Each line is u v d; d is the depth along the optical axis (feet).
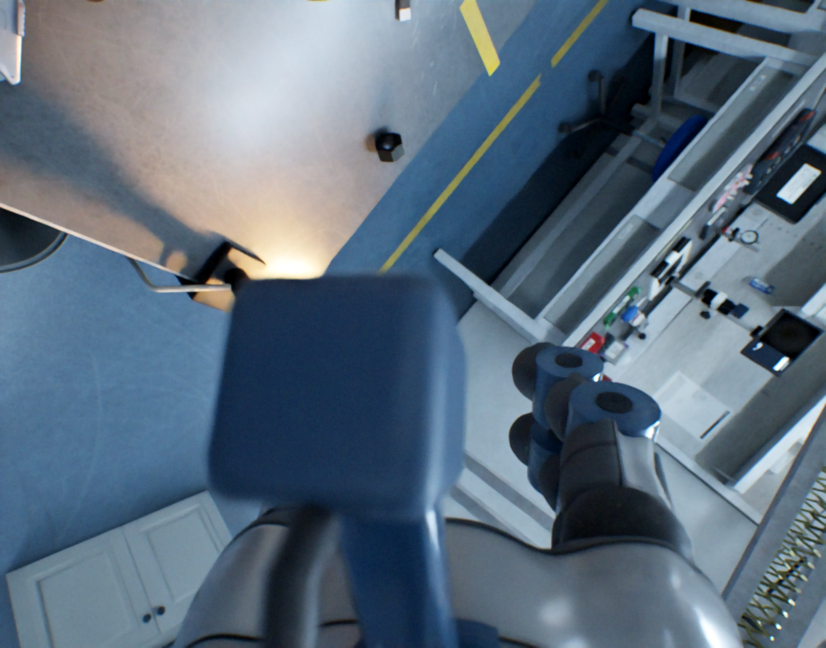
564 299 6.078
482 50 1.622
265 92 1.213
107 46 0.942
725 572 6.502
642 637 0.219
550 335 6.031
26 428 4.444
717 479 6.695
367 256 6.225
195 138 1.169
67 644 5.166
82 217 1.111
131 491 6.059
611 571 0.244
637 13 6.648
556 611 0.226
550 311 6.123
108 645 5.298
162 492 6.517
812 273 6.805
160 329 4.748
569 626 0.222
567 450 0.367
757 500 6.429
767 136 5.433
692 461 6.801
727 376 6.961
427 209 6.447
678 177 5.809
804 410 6.199
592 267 6.016
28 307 3.757
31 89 0.906
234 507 8.192
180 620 5.720
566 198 9.050
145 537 6.365
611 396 0.395
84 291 3.978
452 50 1.535
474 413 8.788
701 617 0.229
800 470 0.715
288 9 1.123
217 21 1.041
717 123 5.760
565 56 6.332
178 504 6.876
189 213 1.285
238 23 1.071
